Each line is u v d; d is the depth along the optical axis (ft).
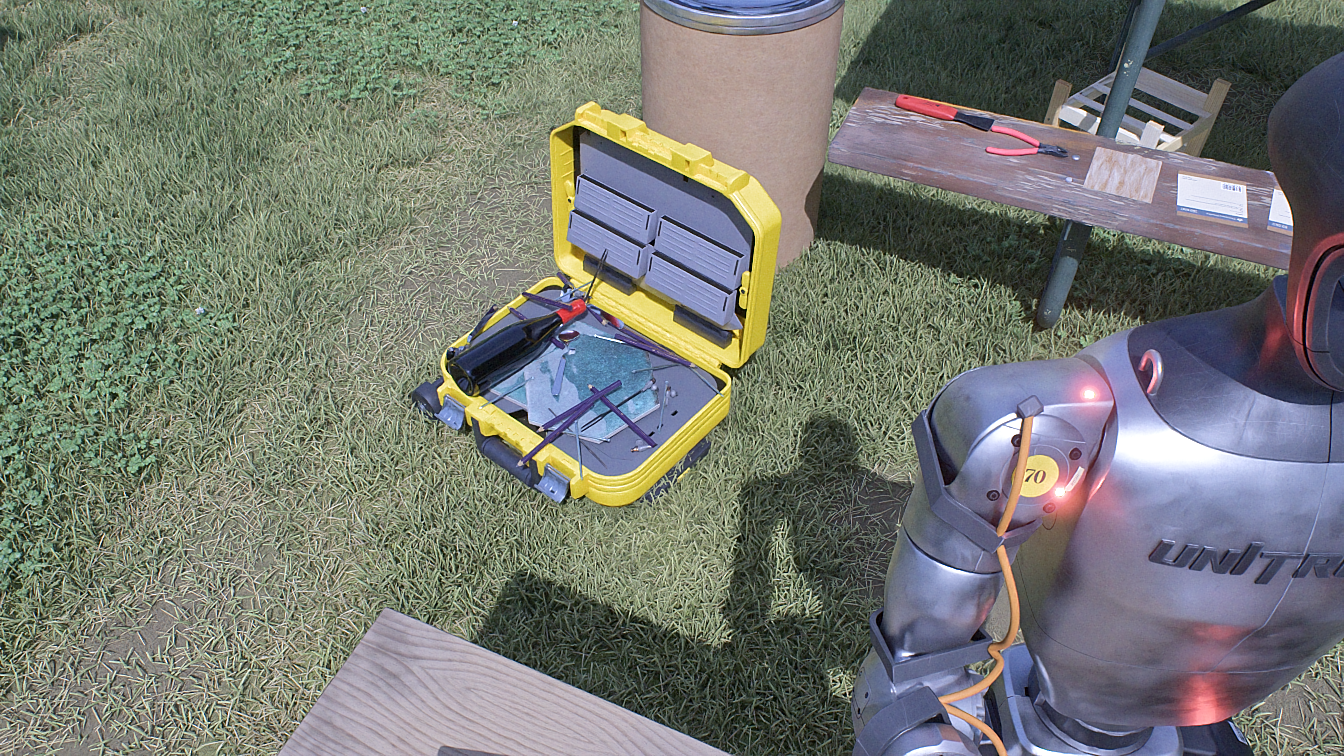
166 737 5.200
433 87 9.537
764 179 6.977
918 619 2.004
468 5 10.759
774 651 5.553
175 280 7.544
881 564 5.938
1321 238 1.449
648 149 5.851
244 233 7.901
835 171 8.517
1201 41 10.093
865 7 10.426
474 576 5.894
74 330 7.163
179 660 5.530
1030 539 2.208
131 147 8.802
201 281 7.496
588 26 10.279
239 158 8.731
